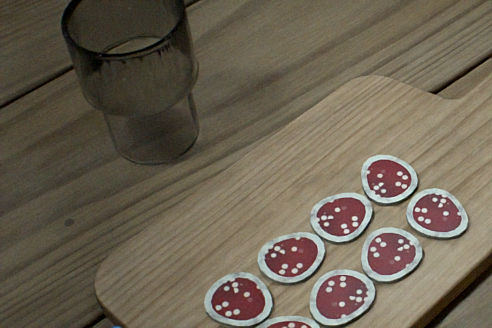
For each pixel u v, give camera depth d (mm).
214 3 828
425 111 734
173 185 703
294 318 613
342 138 714
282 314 619
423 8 835
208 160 719
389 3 837
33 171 706
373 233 657
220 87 767
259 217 666
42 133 729
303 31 811
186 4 830
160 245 648
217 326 611
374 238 655
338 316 615
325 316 615
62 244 667
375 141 713
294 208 672
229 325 609
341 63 789
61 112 743
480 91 750
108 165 712
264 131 740
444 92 773
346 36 809
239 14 821
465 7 838
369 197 677
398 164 696
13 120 736
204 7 825
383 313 622
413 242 654
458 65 793
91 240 670
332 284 630
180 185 704
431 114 732
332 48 799
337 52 797
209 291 623
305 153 703
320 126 720
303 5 831
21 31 797
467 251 655
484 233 665
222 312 613
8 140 723
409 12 831
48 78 769
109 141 727
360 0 838
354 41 806
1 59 776
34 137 726
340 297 624
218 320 610
